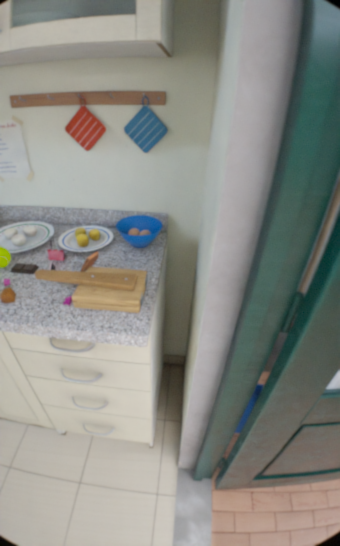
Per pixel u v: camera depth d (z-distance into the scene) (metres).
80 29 0.467
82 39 0.478
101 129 0.840
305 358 0.485
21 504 0.944
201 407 0.775
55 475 1.060
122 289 0.684
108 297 0.660
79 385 0.878
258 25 0.277
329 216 0.888
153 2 0.433
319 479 1.001
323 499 0.978
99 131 0.844
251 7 0.265
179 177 0.941
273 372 0.555
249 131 0.350
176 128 0.849
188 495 1.023
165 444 1.198
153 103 0.792
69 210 1.031
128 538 0.882
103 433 1.099
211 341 0.600
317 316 0.420
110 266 0.838
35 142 0.909
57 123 0.866
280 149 0.350
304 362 0.492
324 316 0.420
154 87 0.783
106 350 0.749
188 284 1.215
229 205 0.413
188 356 1.143
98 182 0.978
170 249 1.117
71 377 0.854
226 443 0.838
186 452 0.997
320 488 1.020
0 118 0.864
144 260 0.871
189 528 0.920
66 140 0.898
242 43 0.291
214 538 0.886
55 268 0.821
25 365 0.844
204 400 0.750
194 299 1.023
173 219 1.036
